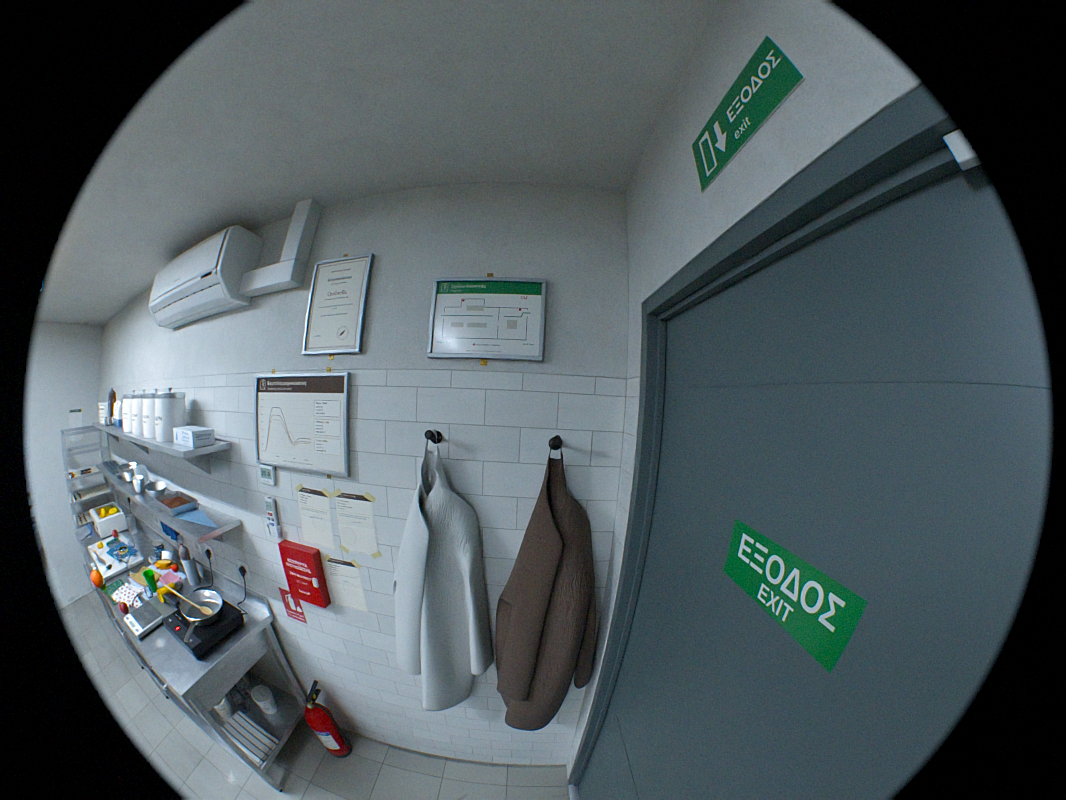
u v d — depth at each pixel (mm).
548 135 598
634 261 791
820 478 248
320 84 283
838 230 187
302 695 934
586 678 864
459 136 592
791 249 266
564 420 886
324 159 564
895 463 149
